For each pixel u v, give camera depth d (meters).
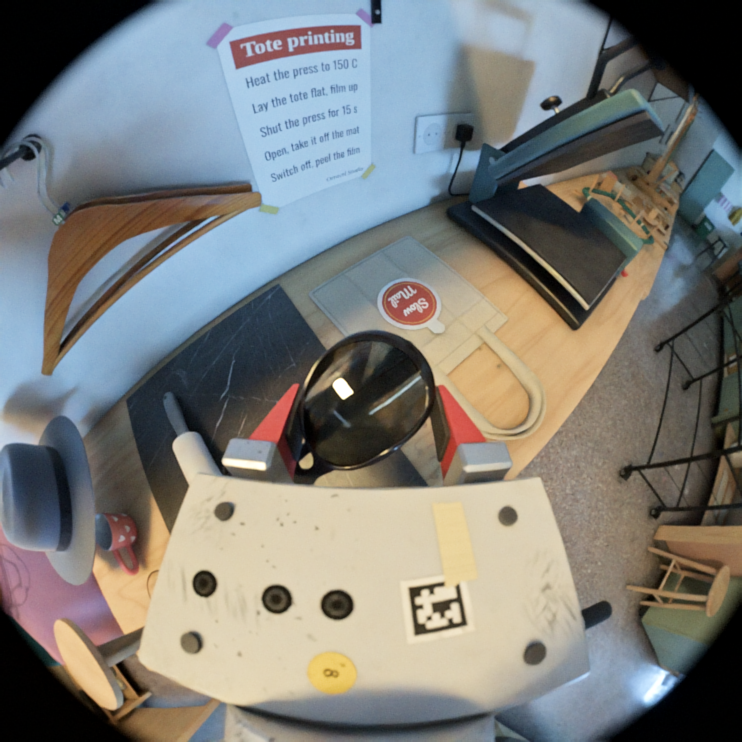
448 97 0.307
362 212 0.482
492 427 0.369
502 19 0.141
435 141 0.391
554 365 0.410
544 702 0.548
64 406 0.299
